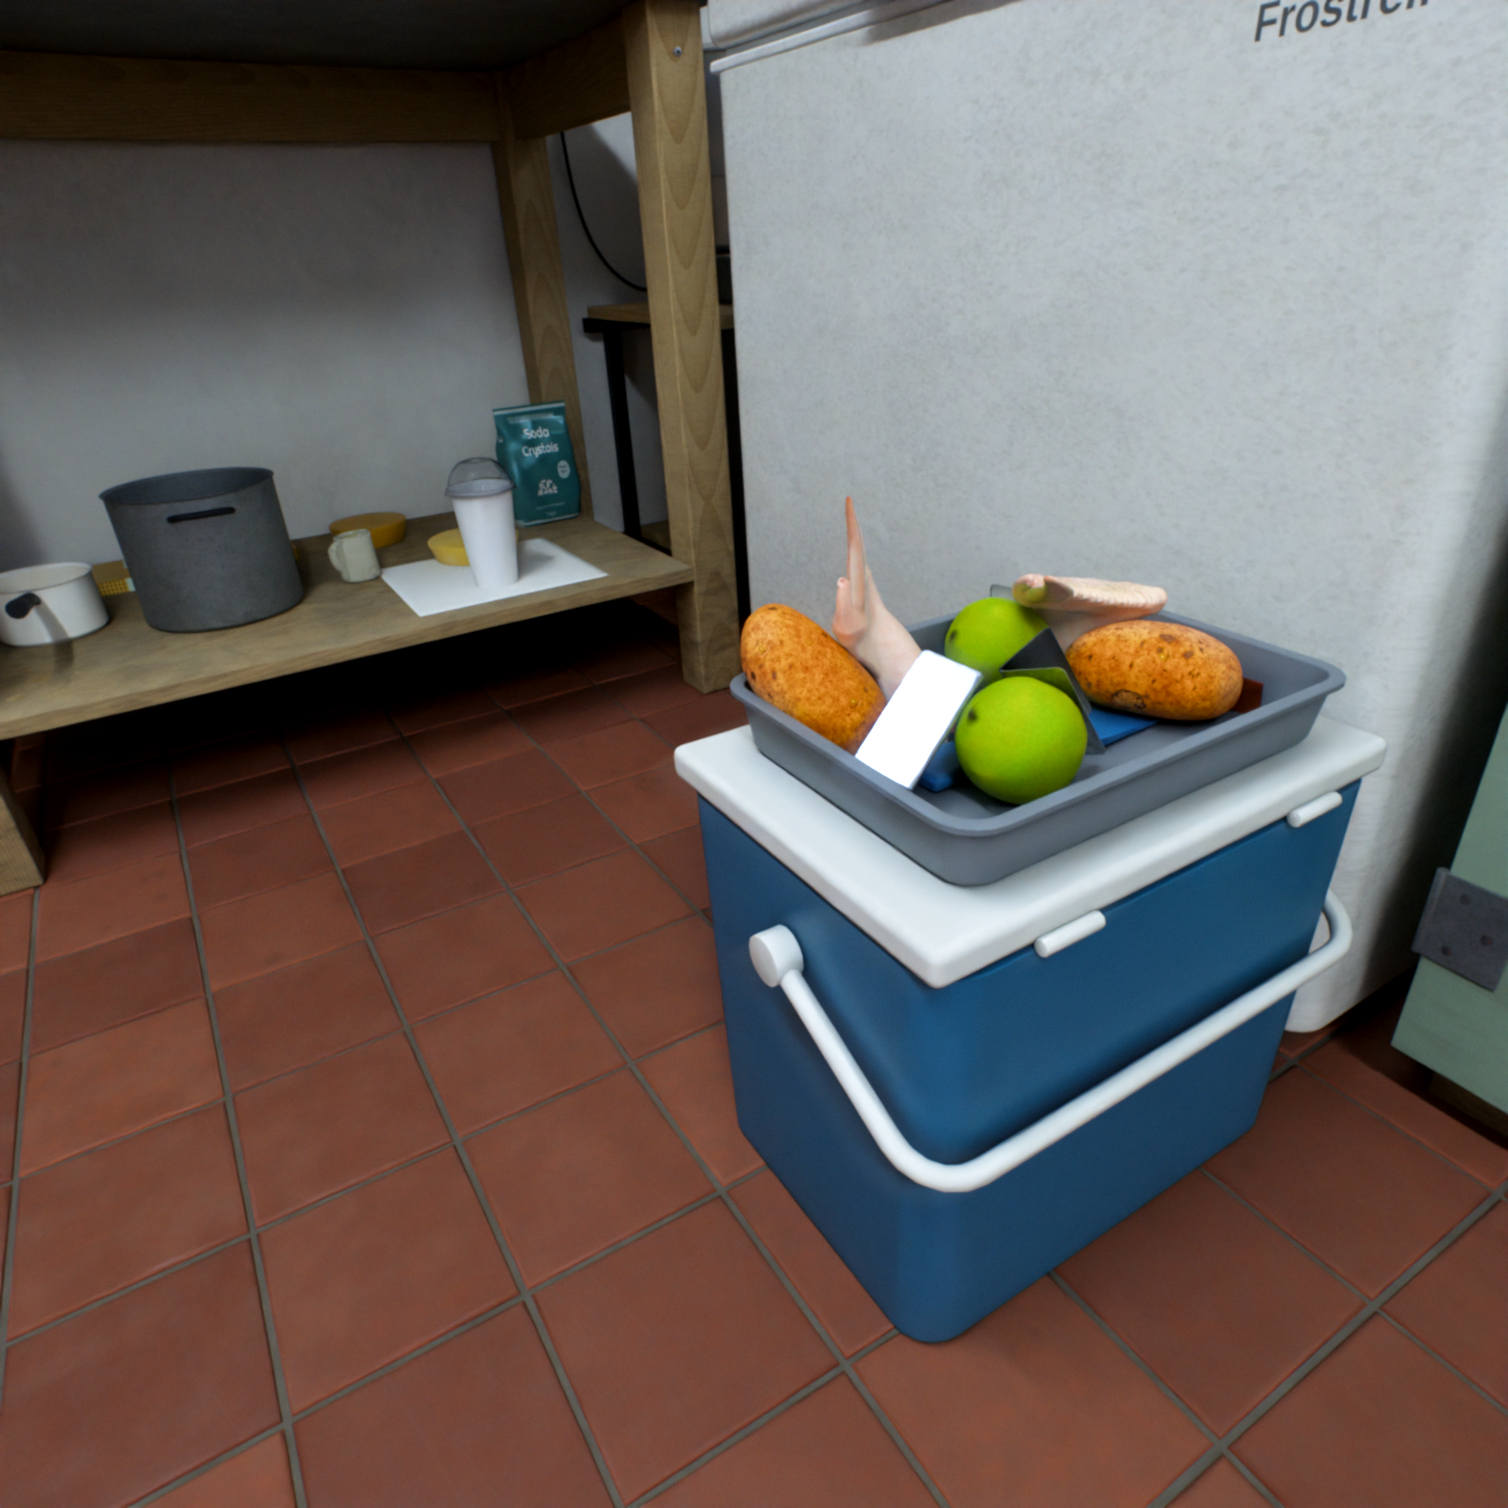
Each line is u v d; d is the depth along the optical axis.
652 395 1.945
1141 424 0.737
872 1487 0.554
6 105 1.278
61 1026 0.925
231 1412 0.606
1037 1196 0.600
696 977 0.950
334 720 1.511
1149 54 0.650
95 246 1.420
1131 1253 0.673
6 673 1.185
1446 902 0.683
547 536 1.624
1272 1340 0.616
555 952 0.997
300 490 1.680
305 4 1.085
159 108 1.353
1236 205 0.630
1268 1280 0.650
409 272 1.641
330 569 1.516
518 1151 0.775
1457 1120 0.757
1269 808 0.557
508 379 1.790
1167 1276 0.657
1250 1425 0.576
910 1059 0.503
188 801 1.305
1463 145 0.522
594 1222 0.715
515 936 1.018
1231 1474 0.552
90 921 1.072
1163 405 0.717
